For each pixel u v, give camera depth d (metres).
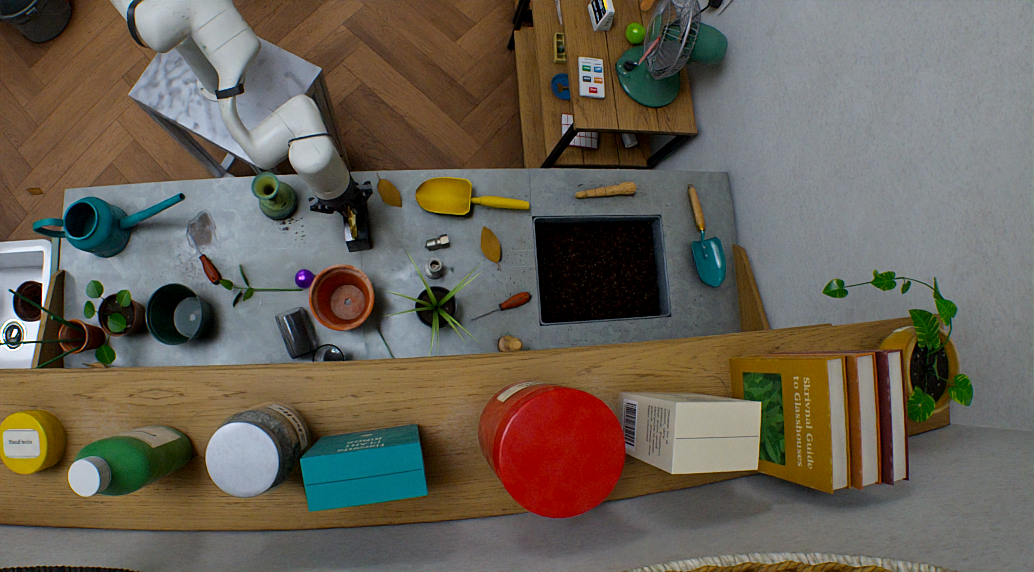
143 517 0.535
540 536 0.540
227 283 1.134
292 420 0.532
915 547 0.373
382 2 2.273
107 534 0.517
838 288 0.805
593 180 1.354
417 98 2.240
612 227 1.394
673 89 1.521
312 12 2.211
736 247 1.381
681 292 1.356
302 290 1.197
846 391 0.504
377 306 1.223
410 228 1.259
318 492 0.459
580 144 1.800
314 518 0.572
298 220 1.215
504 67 2.328
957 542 0.361
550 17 1.868
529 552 0.496
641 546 0.485
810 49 1.073
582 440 0.486
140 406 0.553
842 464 0.496
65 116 1.957
